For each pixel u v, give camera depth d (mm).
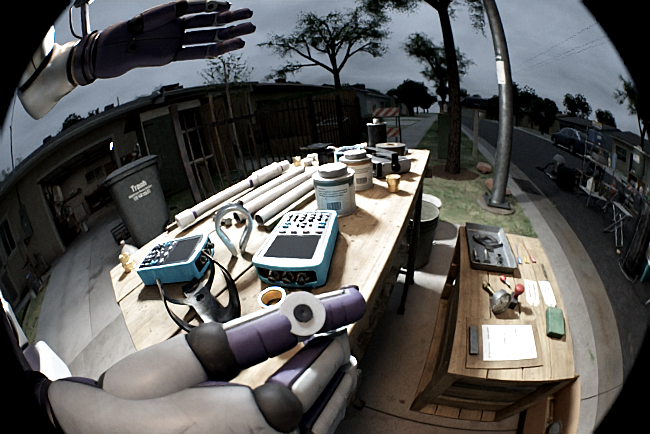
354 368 94
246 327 66
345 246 294
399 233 307
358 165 440
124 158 3851
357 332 197
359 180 457
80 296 1141
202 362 51
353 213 377
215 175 4805
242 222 405
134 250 1467
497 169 1617
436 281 1133
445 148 3303
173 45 134
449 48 1844
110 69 85
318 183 350
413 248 847
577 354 341
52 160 1710
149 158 1520
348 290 92
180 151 1542
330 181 337
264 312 74
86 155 2858
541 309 358
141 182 1516
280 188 482
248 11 130
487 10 793
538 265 497
